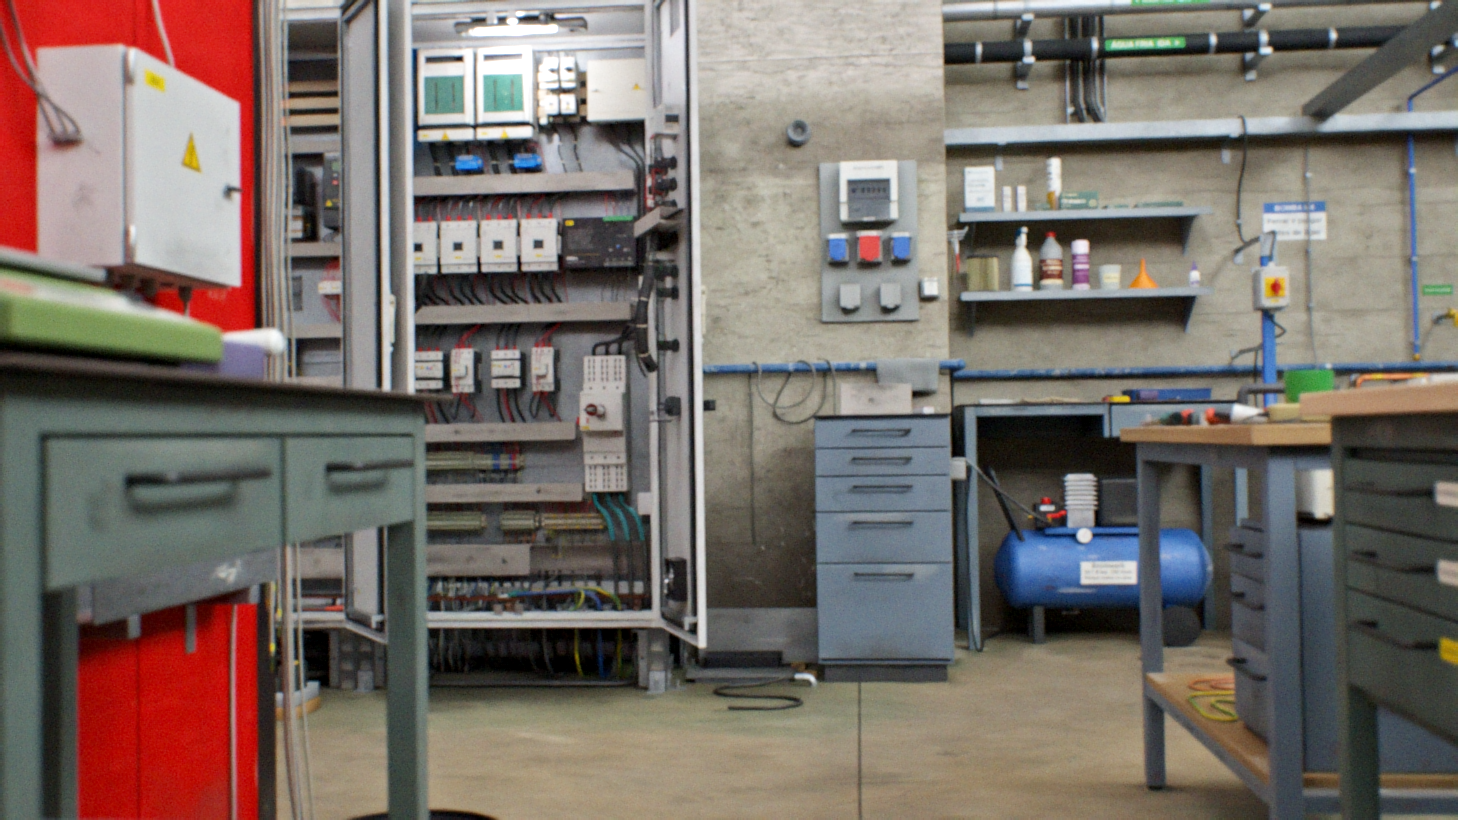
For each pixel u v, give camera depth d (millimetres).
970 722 3947
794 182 5100
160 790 2283
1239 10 5637
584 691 4518
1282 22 5779
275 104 2673
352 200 4540
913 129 5064
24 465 920
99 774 2101
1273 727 2186
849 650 4586
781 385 5087
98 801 2097
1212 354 5775
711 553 5097
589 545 4976
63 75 1968
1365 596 1799
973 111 5889
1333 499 1907
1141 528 3184
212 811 2463
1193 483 5770
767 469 5085
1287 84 5772
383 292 4181
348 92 4566
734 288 5111
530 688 4587
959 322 5874
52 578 950
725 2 5138
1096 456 5809
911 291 5031
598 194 5004
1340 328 5730
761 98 5118
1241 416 2425
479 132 4884
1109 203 5828
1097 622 5793
